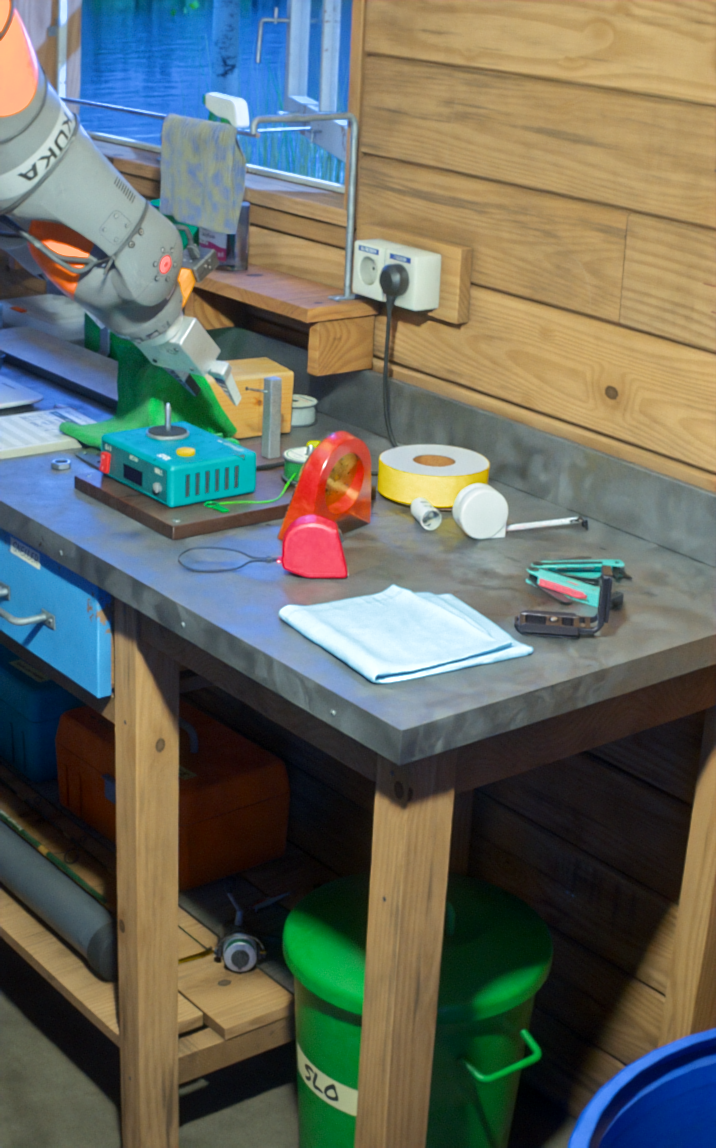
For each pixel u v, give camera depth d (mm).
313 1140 2208
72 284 1994
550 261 2223
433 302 2365
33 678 2966
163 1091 2297
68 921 2465
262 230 2697
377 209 2470
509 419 2320
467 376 2388
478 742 1741
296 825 2920
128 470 2189
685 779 2202
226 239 2611
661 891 2269
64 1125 2430
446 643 1803
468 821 2502
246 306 2762
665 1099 1789
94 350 2885
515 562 2064
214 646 1859
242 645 1817
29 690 2925
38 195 1866
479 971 2084
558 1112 2509
